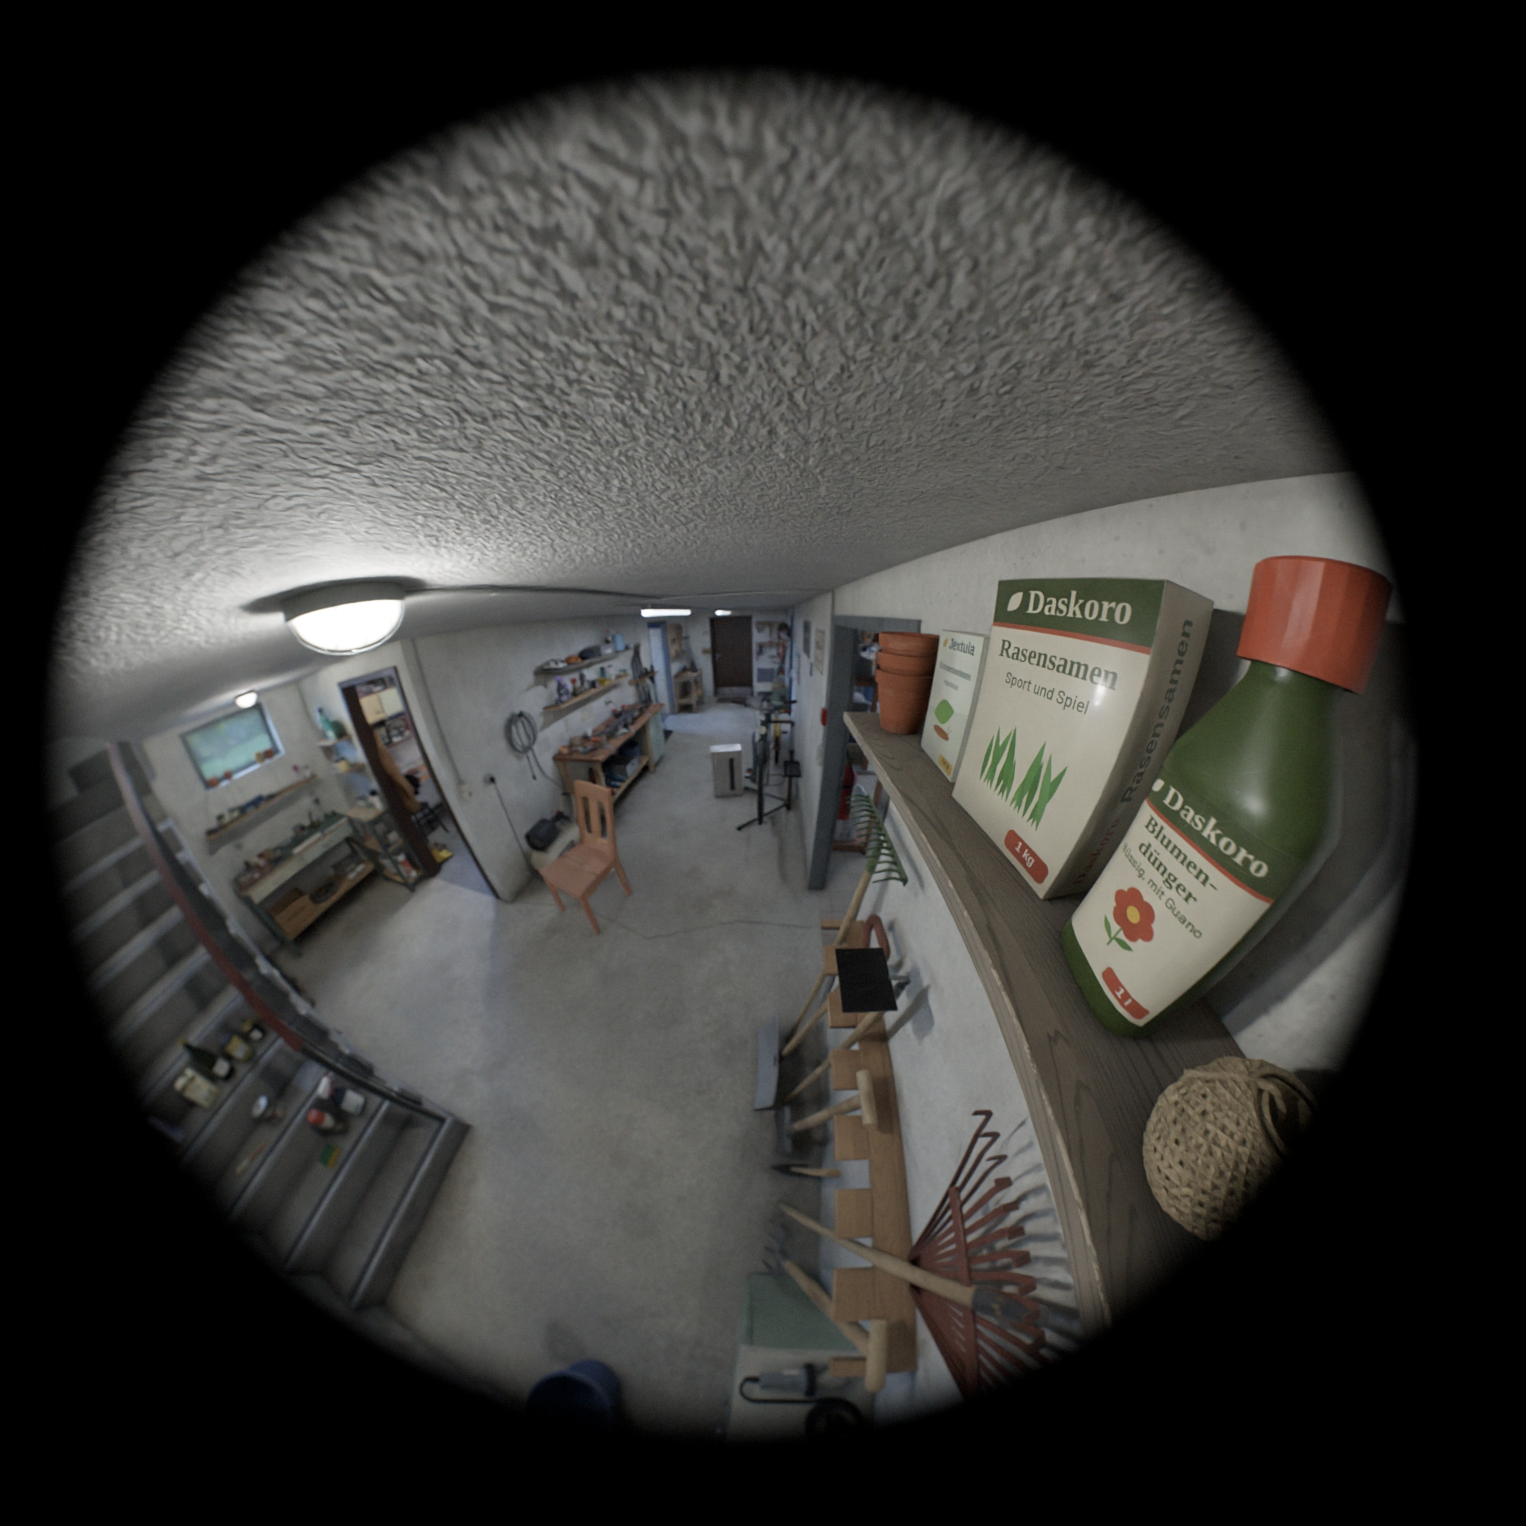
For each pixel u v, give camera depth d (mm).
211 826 916
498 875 2168
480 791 2038
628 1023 1492
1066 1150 54
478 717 2008
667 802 3643
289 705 1644
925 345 74
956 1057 347
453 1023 1315
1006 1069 242
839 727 1772
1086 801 159
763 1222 625
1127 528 143
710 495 289
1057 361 53
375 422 72
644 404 130
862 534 441
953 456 167
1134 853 108
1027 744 221
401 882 2214
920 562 584
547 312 55
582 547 443
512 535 317
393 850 2095
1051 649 187
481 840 2028
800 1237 555
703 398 129
